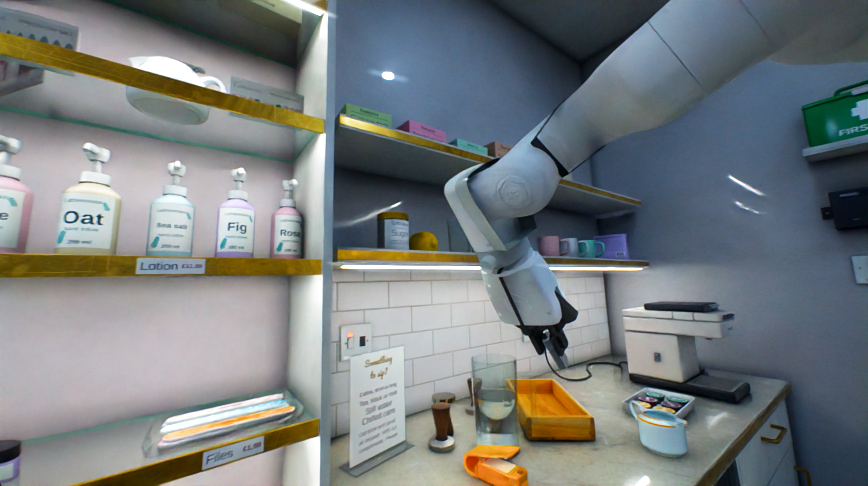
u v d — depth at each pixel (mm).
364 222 937
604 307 1632
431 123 1137
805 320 1138
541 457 681
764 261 1223
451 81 1223
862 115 1002
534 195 354
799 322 1149
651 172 1537
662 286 1474
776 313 1192
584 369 1341
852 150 1047
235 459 481
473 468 634
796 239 1165
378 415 712
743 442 771
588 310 1542
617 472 623
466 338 1083
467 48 1302
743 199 1278
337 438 794
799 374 1143
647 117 296
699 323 1016
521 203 364
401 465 666
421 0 1187
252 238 621
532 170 347
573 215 1601
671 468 634
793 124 1189
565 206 1474
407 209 1030
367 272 907
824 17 230
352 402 669
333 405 806
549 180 353
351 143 762
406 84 1094
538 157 362
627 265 1362
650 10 1520
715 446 714
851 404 1050
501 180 367
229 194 616
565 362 508
